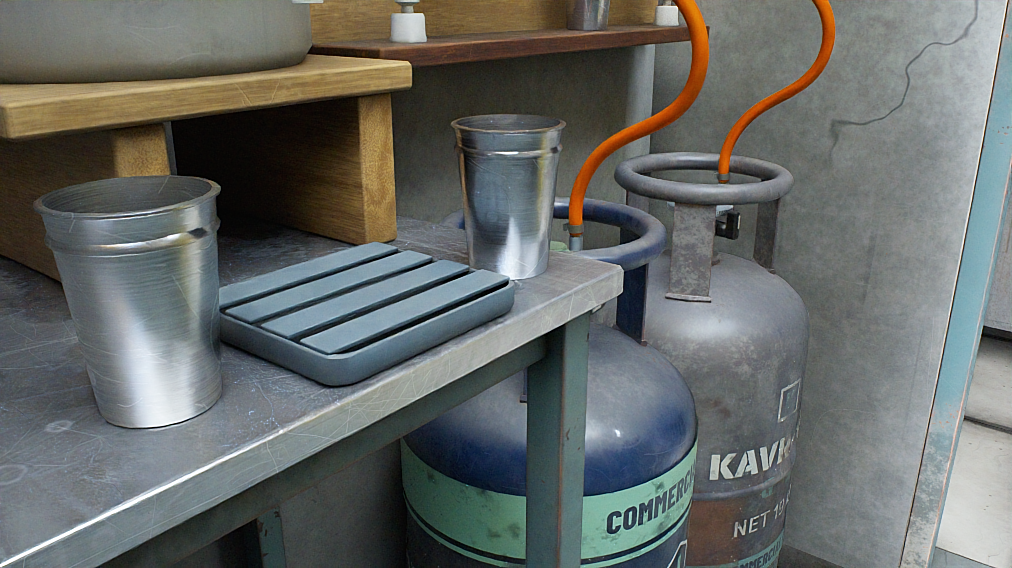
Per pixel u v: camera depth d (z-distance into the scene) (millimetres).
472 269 462
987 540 1522
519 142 458
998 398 2059
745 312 1066
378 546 1057
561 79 1157
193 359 325
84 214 287
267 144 586
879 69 1141
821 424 1337
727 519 1125
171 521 293
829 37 1001
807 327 1123
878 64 1140
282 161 580
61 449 310
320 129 545
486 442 797
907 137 1142
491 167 465
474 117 505
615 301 1120
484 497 799
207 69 439
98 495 282
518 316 441
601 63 1229
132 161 408
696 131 1338
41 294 469
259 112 582
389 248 492
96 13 400
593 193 1288
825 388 1317
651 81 1357
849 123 1186
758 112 1107
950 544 1513
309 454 339
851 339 1269
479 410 818
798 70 1211
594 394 822
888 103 1146
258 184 605
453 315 403
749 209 1317
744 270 1144
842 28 1157
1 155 489
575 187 893
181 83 412
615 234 1369
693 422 880
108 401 322
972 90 1077
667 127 1368
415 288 430
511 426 798
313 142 553
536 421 542
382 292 421
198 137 639
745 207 1320
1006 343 2382
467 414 820
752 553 1170
